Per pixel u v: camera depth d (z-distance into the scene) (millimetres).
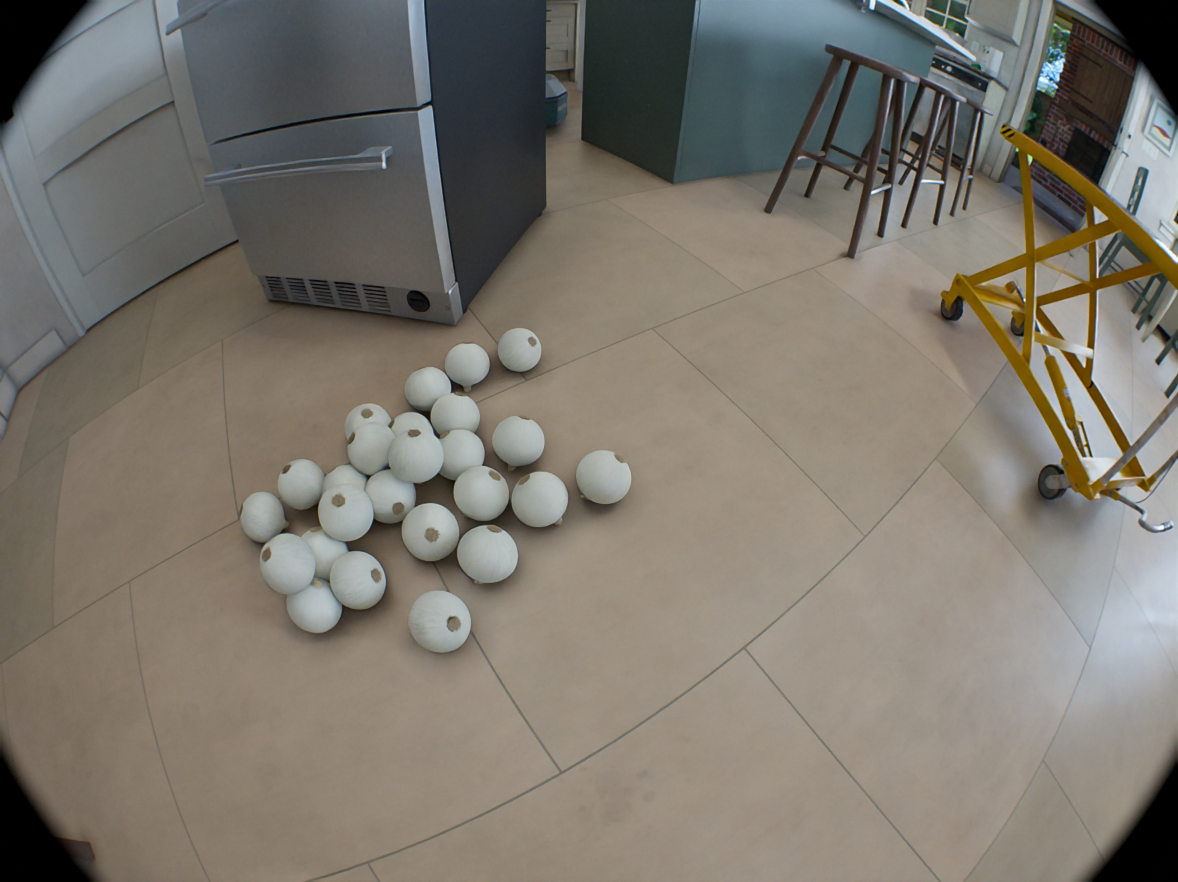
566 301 1070
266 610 606
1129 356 1280
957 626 616
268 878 347
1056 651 555
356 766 486
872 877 381
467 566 618
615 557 702
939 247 1495
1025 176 725
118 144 774
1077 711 468
